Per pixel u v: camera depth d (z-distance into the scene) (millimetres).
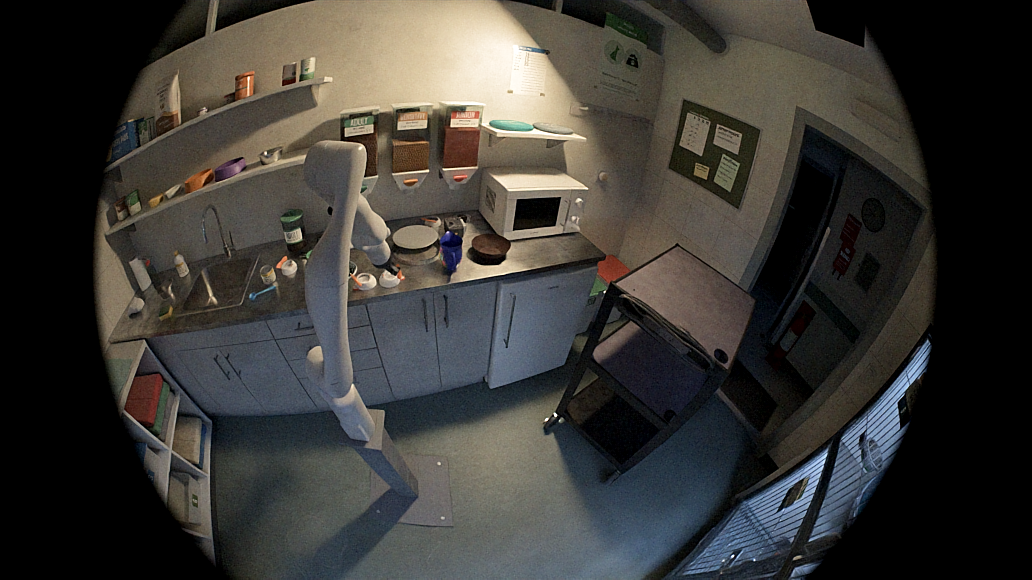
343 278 468
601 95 1660
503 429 1579
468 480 1272
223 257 1028
